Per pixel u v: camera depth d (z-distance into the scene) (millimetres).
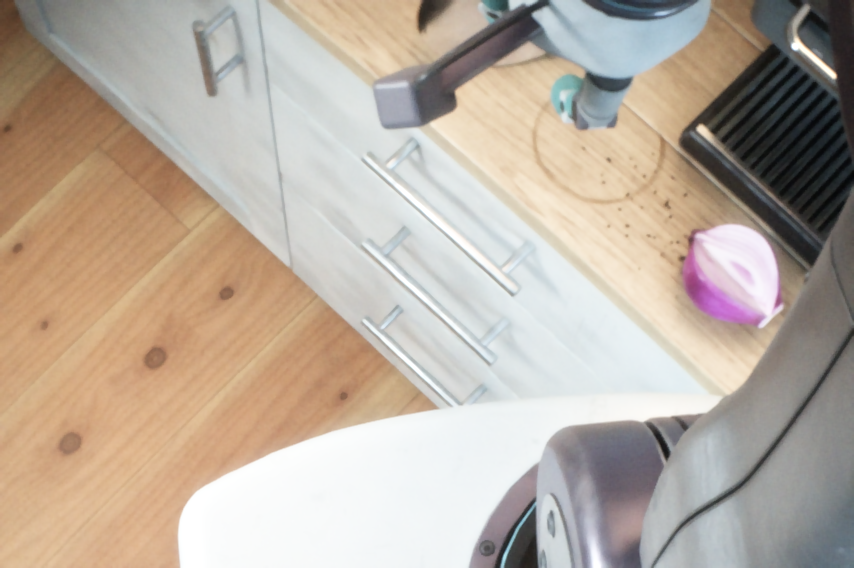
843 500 250
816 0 796
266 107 1384
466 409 550
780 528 282
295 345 1941
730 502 305
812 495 262
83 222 1968
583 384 1317
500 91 1064
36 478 1913
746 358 1033
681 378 1116
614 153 1057
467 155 1056
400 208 1322
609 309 1121
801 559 278
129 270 1957
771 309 991
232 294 1952
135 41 1579
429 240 1332
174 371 1936
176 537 1902
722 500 308
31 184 1977
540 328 1287
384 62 1068
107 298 1951
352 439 546
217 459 1917
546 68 1068
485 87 1065
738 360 1033
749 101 1016
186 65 1505
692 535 319
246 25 1232
